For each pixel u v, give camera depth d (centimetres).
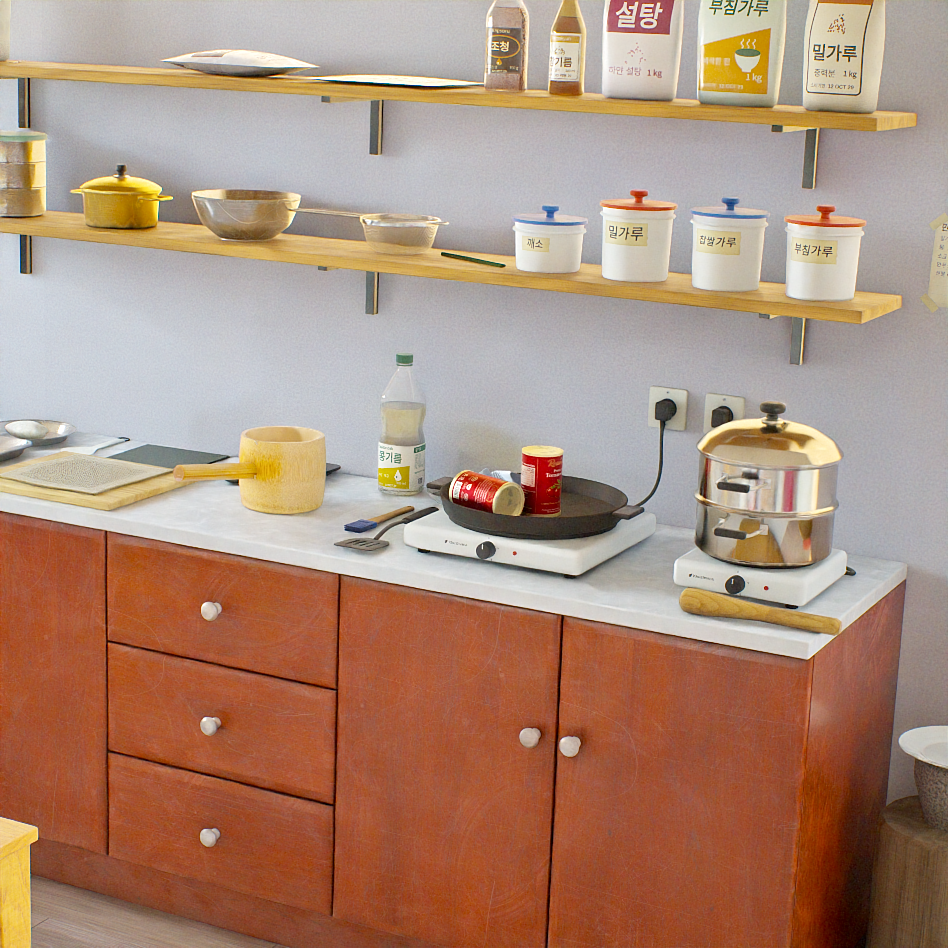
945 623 358.9
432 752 349.7
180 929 387.1
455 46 382.0
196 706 371.7
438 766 349.7
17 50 429.4
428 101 359.9
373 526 368.9
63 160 429.2
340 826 361.8
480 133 383.0
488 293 388.6
